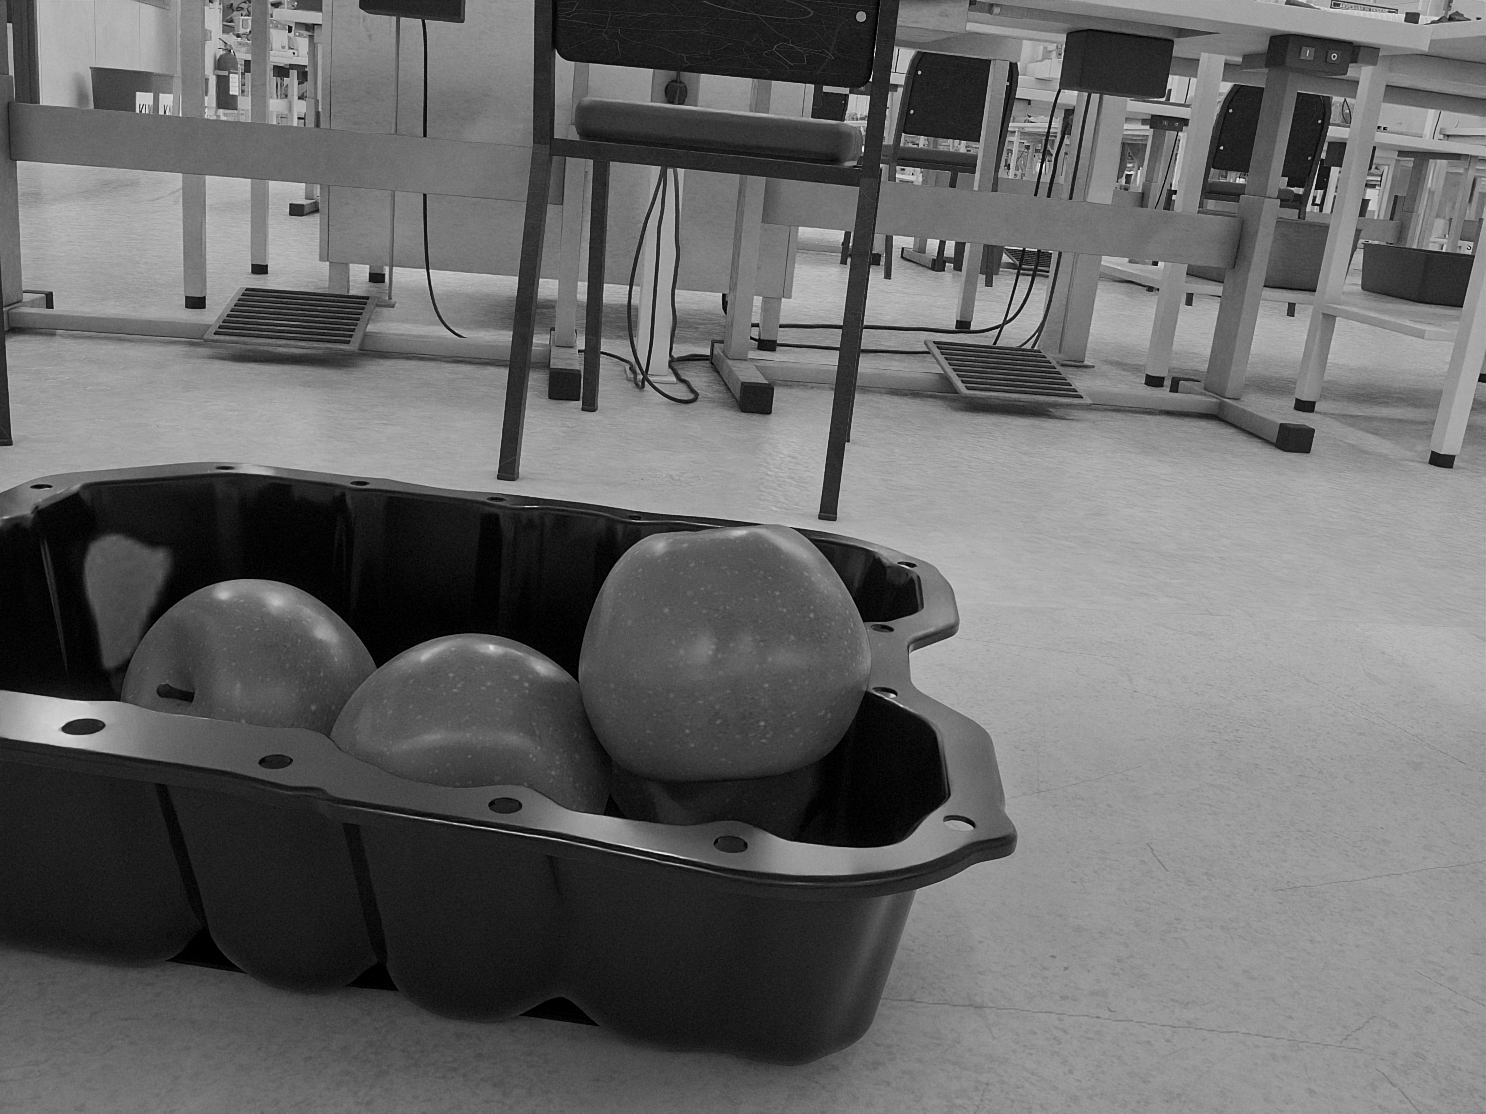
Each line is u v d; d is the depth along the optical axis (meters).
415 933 0.327
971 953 0.405
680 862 0.278
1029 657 0.655
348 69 2.730
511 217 2.862
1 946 0.360
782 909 0.304
